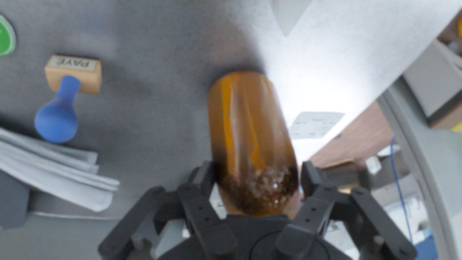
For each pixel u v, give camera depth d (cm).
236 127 17.0
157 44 17.1
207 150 34.8
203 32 16.9
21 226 34.9
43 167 23.8
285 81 23.4
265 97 18.6
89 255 41.6
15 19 11.3
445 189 91.6
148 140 29.8
